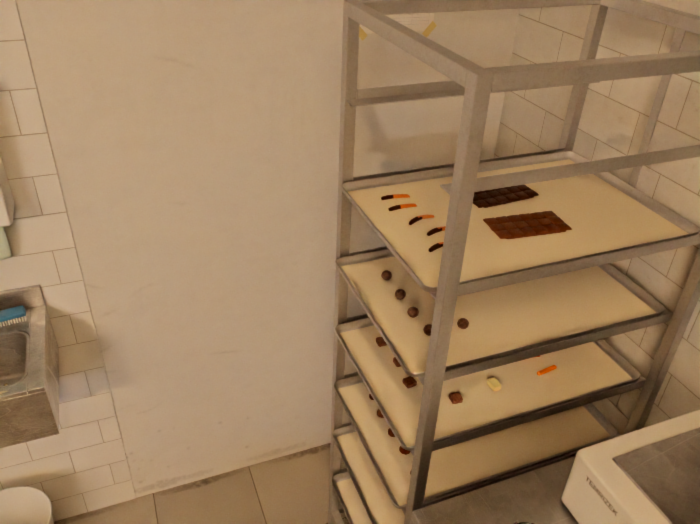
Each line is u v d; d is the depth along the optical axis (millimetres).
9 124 1348
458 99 1739
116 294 1666
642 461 1010
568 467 1168
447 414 1304
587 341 1224
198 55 1419
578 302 1331
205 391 1965
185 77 1434
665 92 1225
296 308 1923
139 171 1511
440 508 1085
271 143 1600
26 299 1565
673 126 1273
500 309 1300
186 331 1815
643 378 1422
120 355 1774
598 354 1481
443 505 1090
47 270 1556
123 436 1938
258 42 1453
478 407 1324
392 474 1402
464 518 1070
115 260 1612
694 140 1233
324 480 2191
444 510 1082
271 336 1946
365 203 1265
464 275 1061
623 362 1450
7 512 1814
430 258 1102
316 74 1547
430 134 1766
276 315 1908
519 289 1363
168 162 1526
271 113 1557
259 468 2223
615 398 1575
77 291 1617
